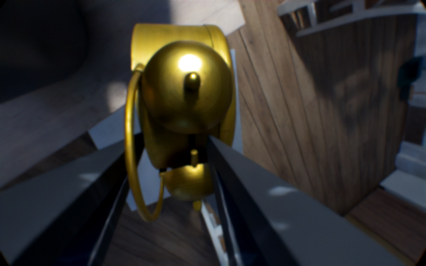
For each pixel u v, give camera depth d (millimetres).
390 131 2299
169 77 59
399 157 2651
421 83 1928
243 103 1257
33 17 81
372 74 1695
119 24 245
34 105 244
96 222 50
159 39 89
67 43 143
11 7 61
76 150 954
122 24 246
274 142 1540
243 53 1109
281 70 1272
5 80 80
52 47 113
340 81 1563
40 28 90
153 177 542
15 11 65
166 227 1439
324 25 998
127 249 1367
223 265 875
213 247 1802
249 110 1302
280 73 1279
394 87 1927
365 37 1465
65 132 270
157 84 60
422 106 2074
